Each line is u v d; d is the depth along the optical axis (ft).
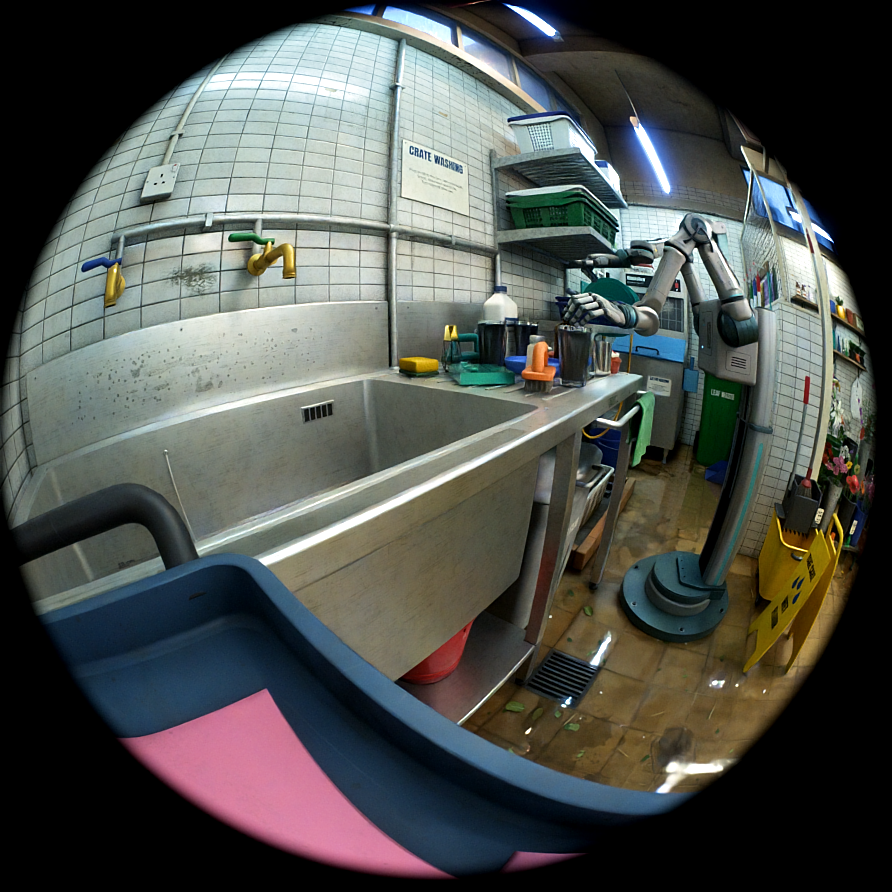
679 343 7.750
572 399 2.257
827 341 2.397
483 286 4.397
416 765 0.291
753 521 4.094
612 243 4.515
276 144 1.957
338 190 2.587
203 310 2.078
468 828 0.187
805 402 2.752
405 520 1.072
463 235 3.916
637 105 5.269
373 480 1.172
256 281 2.338
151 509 0.489
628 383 2.968
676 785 1.086
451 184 3.534
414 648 1.618
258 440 2.389
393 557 1.333
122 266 1.426
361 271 3.042
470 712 2.104
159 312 1.804
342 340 3.005
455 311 3.997
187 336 1.981
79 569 1.169
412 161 3.034
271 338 2.504
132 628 0.349
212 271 2.035
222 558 0.497
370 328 3.196
